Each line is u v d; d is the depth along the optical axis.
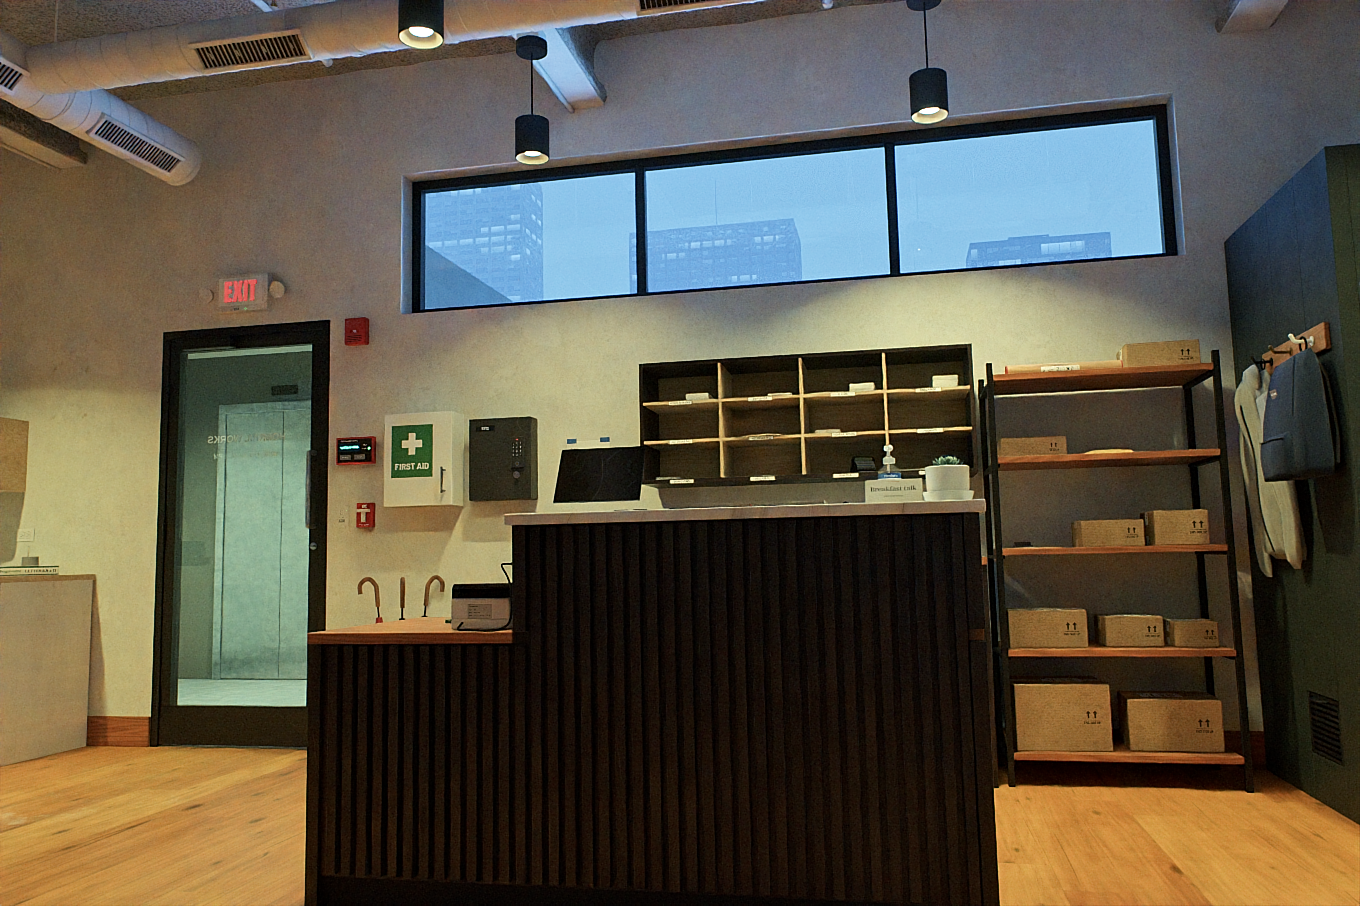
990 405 4.194
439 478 5.014
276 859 3.261
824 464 4.760
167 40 4.098
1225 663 4.333
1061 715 4.075
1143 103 4.723
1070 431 4.558
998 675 4.474
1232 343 4.424
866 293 4.811
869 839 2.473
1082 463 4.261
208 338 5.476
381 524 5.213
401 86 5.442
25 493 5.682
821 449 4.770
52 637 5.235
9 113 5.389
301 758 4.946
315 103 5.542
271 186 5.548
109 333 5.672
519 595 2.717
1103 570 4.471
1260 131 4.516
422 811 2.716
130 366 5.622
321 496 5.295
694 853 2.556
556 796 2.644
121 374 5.629
